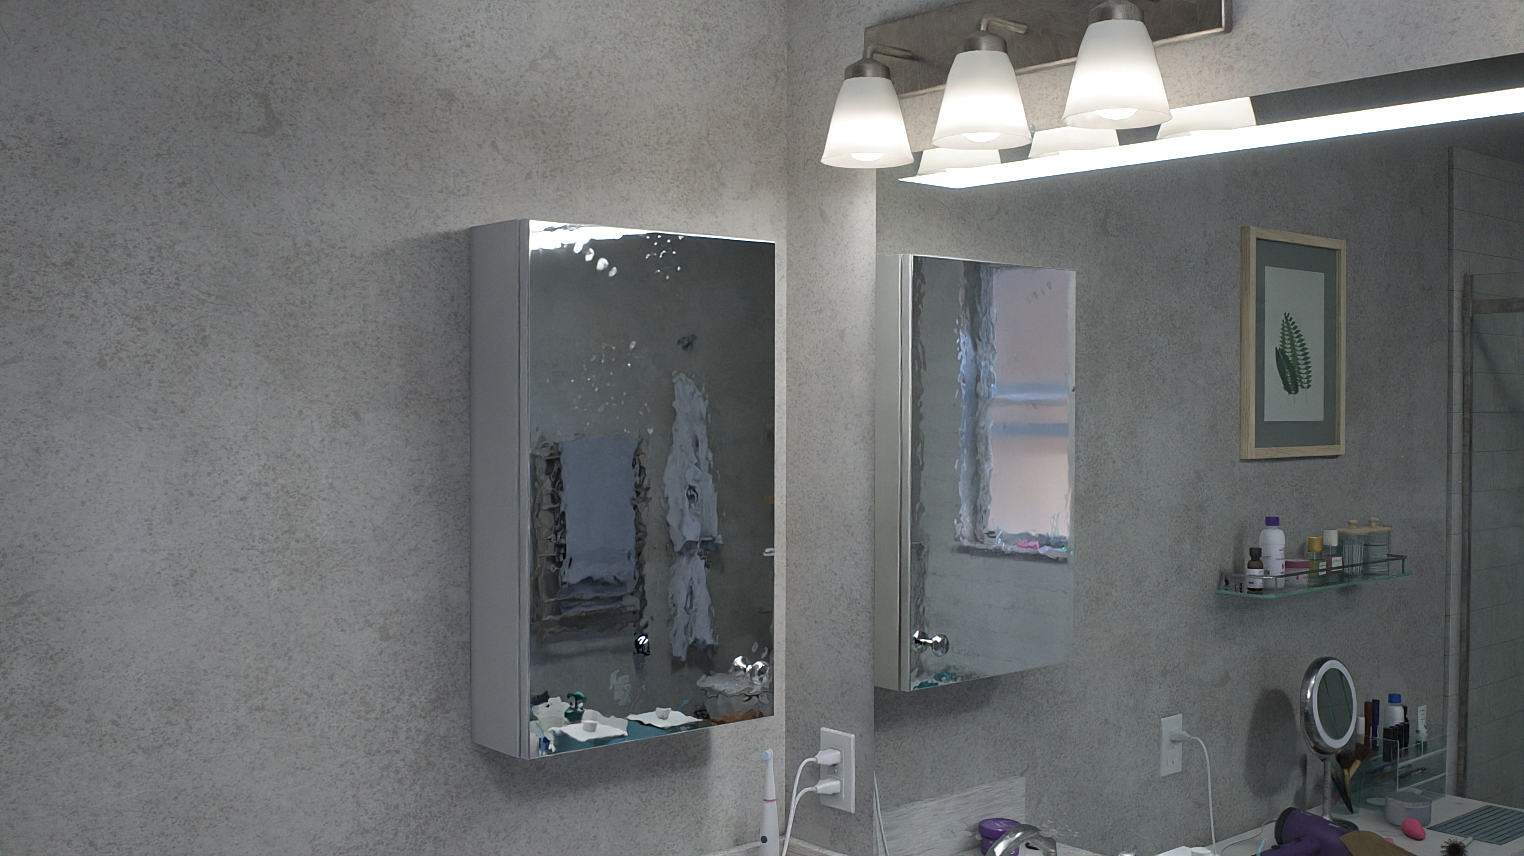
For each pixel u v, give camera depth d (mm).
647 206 2079
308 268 1758
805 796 2224
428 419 1863
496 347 1847
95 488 1602
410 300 1845
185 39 1658
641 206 2072
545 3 1966
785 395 2250
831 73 2169
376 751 1822
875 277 2104
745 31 2190
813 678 2208
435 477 1871
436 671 1874
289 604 1747
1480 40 1452
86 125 1590
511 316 1819
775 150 2231
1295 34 1606
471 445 1896
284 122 1736
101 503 1606
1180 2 1692
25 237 1551
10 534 1545
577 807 2015
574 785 2011
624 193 2053
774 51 2227
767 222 2223
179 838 1664
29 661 1558
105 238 1605
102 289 1604
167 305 1650
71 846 1587
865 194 2118
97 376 1602
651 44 2080
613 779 2053
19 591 1551
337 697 1788
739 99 2185
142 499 1635
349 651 1797
